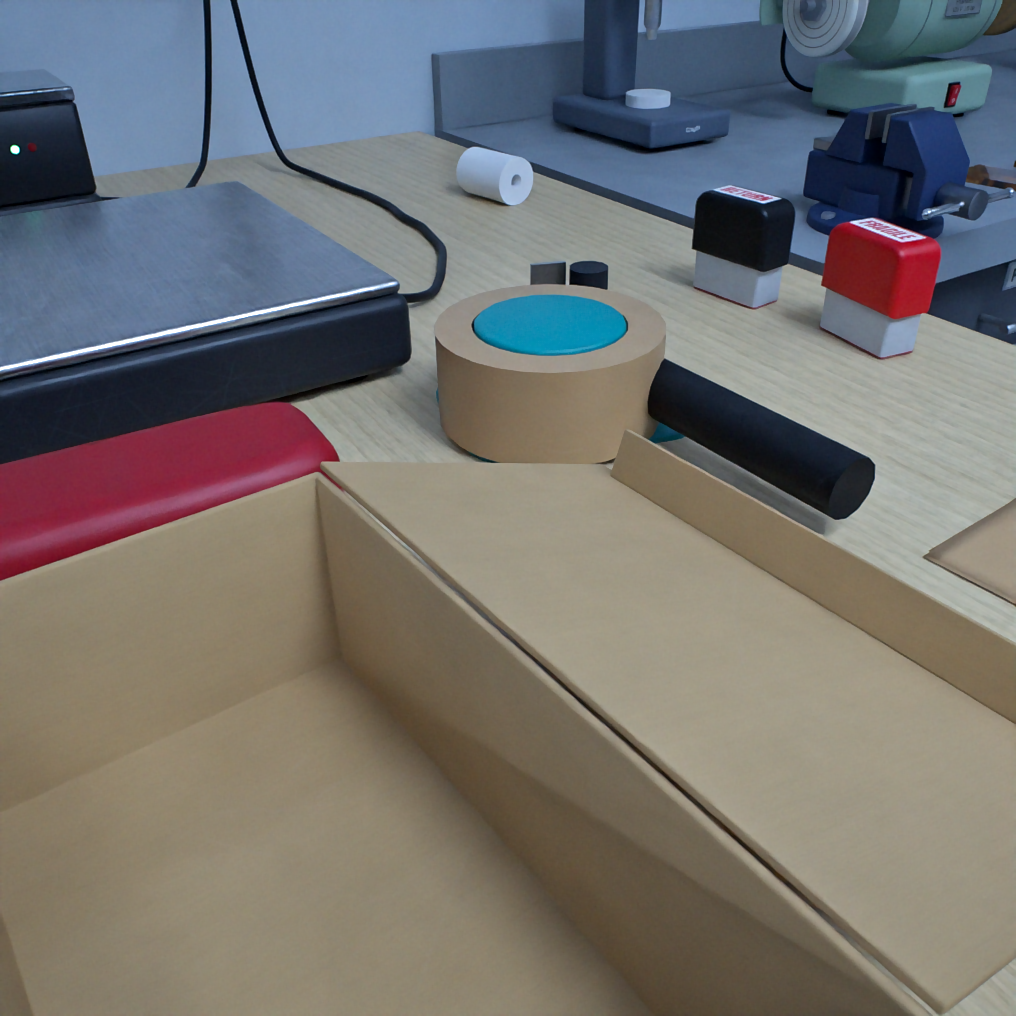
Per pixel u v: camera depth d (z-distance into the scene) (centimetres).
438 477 30.9
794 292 63.6
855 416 48.5
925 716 24.1
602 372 41.7
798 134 104.9
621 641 23.5
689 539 31.9
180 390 46.2
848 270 54.4
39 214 61.9
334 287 49.5
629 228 76.3
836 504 37.5
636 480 35.2
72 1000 23.0
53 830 27.2
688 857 18.9
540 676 21.6
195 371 46.2
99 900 25.3
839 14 97.7
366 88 104.4
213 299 48.2
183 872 25.9
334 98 103.0
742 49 127.1
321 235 57.2
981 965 15.9
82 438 44.7
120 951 24.0
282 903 25.1
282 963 23.7
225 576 28.8
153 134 95.0
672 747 19.6
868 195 72.8
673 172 91.5
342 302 49.2
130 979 23.4
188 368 45.9
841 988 16.2
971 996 23.0
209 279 50.8
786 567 30.4
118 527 34.4
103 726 28.5
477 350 43.3
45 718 27.3
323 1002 22.8
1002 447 45.6
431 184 89.0
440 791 28.2
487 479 32.0
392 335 51.2
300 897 25.2
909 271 51.2
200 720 30.7
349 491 28.1
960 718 24.6
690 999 20.8
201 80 95.1
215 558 28.3
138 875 25.9
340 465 29.5
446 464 32.3
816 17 99.3
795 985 17.3
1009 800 21.3
